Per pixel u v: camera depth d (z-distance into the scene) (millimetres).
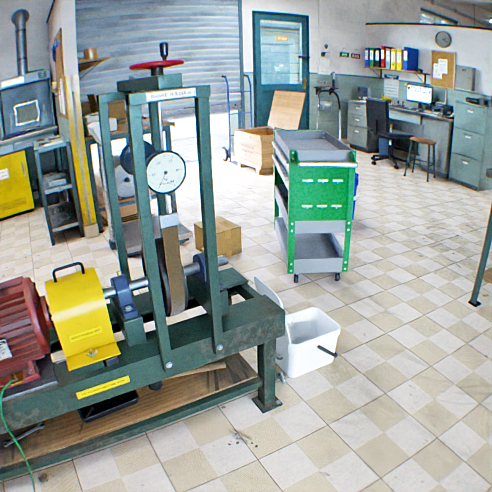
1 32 3094
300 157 2003
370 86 5773
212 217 1072
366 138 5517
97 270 2629
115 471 1329
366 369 1769
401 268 2564
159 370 1250
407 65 4713
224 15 4210
